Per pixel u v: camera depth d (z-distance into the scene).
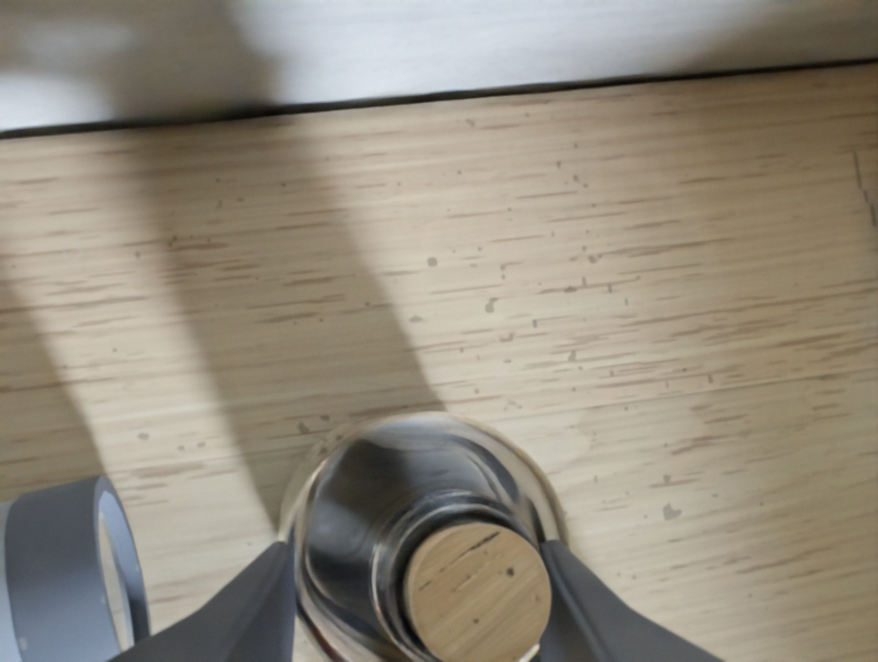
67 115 0.213
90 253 0.214
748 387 0.233
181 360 0.215
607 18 0.197
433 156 0.226
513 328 0.226
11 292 0.211
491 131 0.228
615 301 0.230
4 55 0.176
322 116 0.224
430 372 0.223
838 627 0.232
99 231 0.215
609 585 0.225
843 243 0.239
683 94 0.235
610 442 0.227
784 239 0.237
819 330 0.236
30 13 0.161
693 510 0.229
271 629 0.130
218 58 0.191
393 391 0.221
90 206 0.215
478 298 0.225
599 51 0.217
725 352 0.233
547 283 0.228
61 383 0.212
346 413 0.220
